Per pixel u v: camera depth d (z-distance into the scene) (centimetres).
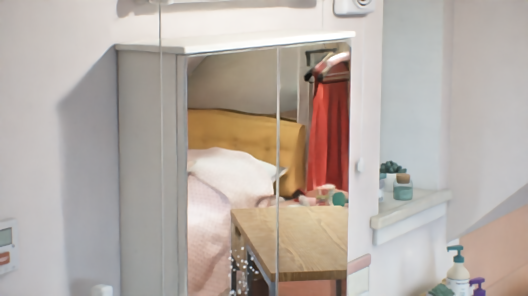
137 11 208.0
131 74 202.7
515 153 328.4
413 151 337.7
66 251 197.6
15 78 183.1
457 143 338.3
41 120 189.2
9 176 184.1
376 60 292.9
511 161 329.5
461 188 339.6
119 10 203.7
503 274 391.7
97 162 202.4
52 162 192.4
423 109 333.9
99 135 202.2
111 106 204.3
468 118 335.2
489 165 333.5
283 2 251.2
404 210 309.4
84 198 200.4
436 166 334.1
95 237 203.9
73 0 193.1
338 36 240.4
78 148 197.7
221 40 211.2
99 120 201.8
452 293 322.3
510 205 364.7
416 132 336.3
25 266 189.2
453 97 337.0
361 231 294.9
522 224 403.9
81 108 197.4
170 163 200.4
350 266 288.7
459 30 333.0
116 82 204.8
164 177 201.7
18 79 183.7
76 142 197.2
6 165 183.3
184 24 220.7
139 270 208.0
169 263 203.7
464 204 339.7
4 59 180.7
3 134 182.0
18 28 182.7
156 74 199.5
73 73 194.8
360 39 284.2
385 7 336.4
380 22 292.8
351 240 290.5
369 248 299.9
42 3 186.8
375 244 300.6
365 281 297.6
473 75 332.5
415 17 331.4
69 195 196.9
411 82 335.0
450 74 335.2
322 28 255.9
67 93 194.0
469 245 361.7
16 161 185.1
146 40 209.7
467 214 339.6
